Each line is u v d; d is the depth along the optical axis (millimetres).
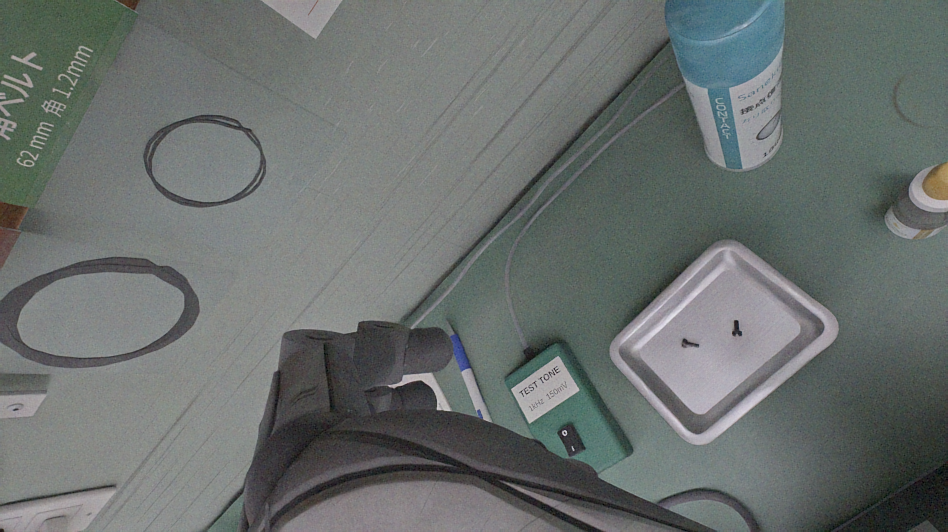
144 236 279
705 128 302
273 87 256
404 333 133
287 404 75
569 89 386
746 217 339
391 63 283
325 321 439
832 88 324
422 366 140
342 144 307
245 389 450
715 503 319
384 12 259
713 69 230
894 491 272
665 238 367
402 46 279
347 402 71
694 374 336
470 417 53
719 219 348
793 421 303
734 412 303
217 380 416
